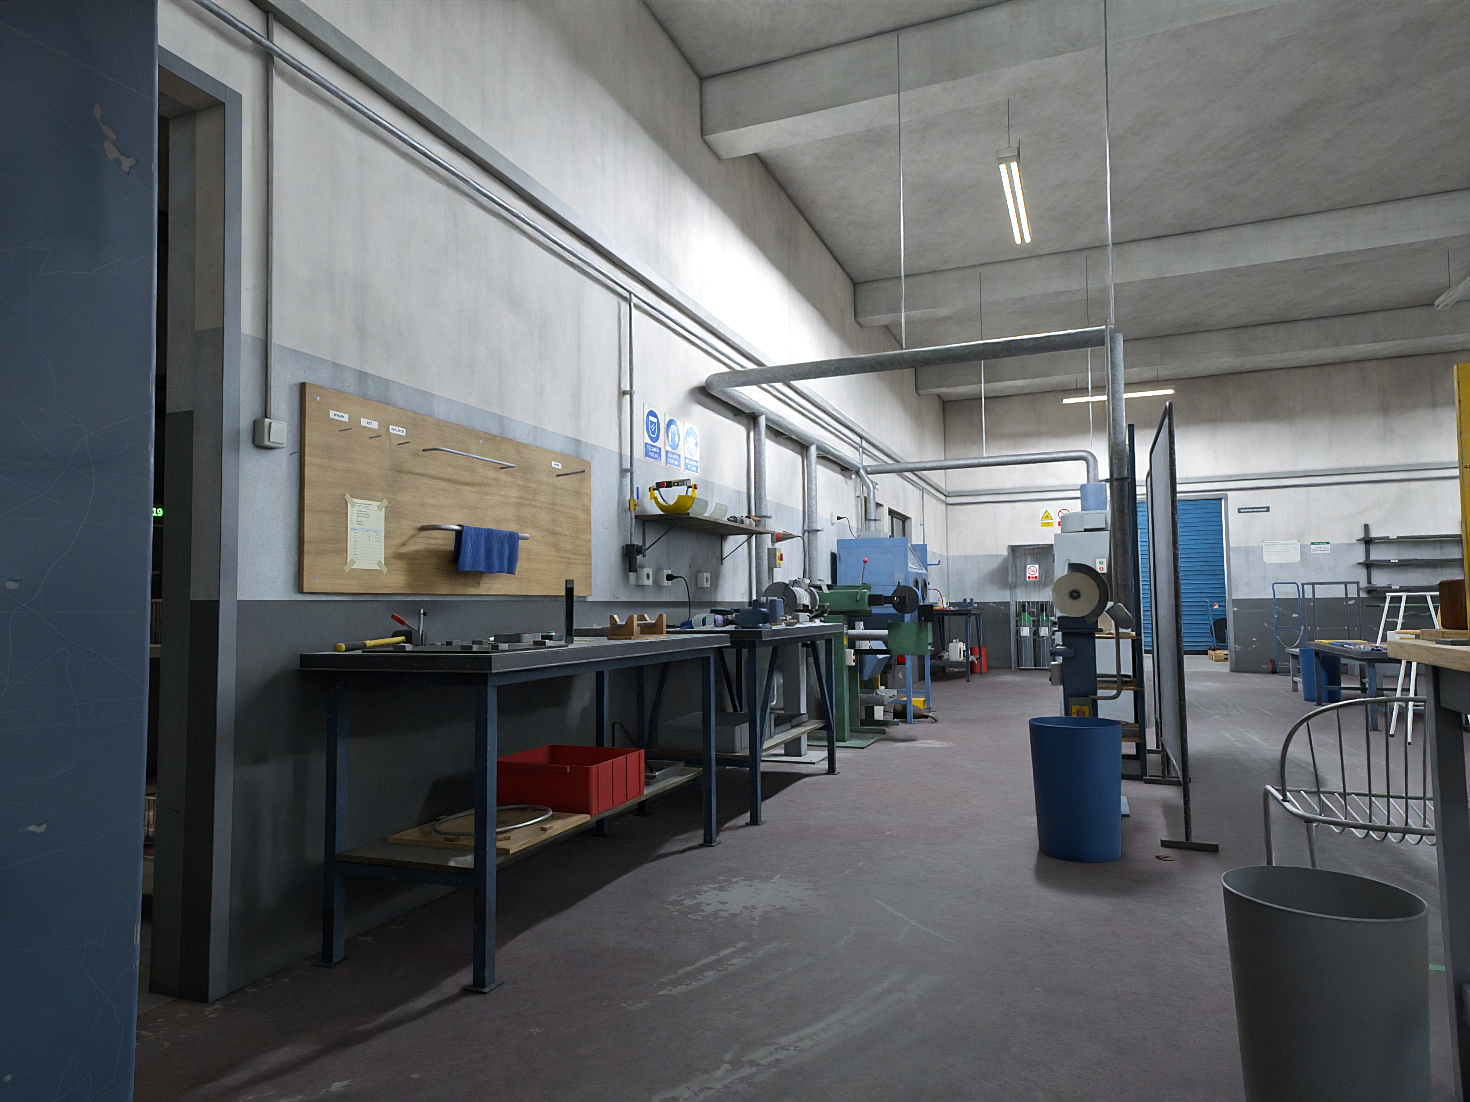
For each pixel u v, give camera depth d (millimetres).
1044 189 6898
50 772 146
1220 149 6356
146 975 2462
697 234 5282
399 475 2918
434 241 3145
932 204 7116
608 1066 1921
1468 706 1666
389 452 2881
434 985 2348
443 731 3104
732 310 5766
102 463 155
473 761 3247
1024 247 8002
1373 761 5466
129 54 162
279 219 2549
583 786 2896
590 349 4102
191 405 2400
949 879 3181
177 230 2448
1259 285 9089
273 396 2508
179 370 2422
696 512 5140
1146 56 4678
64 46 152
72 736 149
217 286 2385
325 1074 1915
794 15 4842
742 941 2616
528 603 3589
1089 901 2939
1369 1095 1475
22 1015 142
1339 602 11970
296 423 2576
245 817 2387
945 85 4892
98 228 156
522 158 3657
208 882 2297
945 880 3170
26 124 146
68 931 148
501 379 3473
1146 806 4294
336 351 2721
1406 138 6281
